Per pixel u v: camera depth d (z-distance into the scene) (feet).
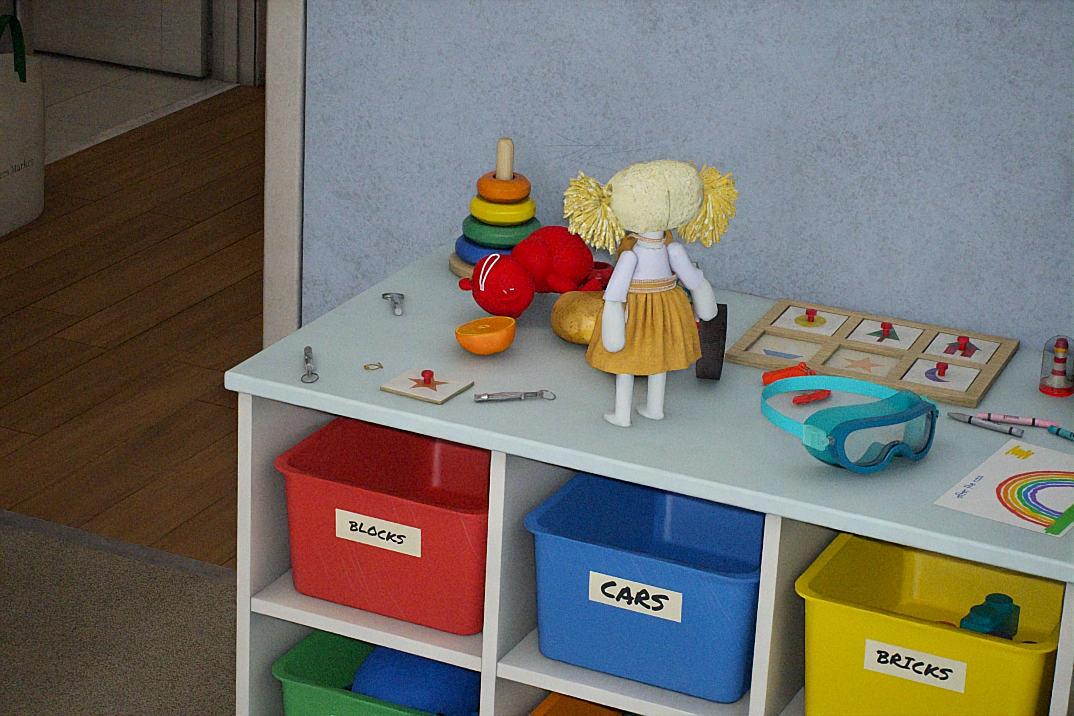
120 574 12.869
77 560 12.991
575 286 10.465
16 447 14.250
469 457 11.161
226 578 12.861
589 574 9.637
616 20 10.913
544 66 11.119
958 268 10.601
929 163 10.518
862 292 10.812
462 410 9.626
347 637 10.899
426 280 10.931
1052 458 9.467
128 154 19.350
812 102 10.653
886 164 10.598
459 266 10.978
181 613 12.511
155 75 21.412
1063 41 10.136
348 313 10.519
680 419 9.646
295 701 10.400
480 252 10.913
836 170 10.698
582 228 9.185
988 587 10.309
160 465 14.118
